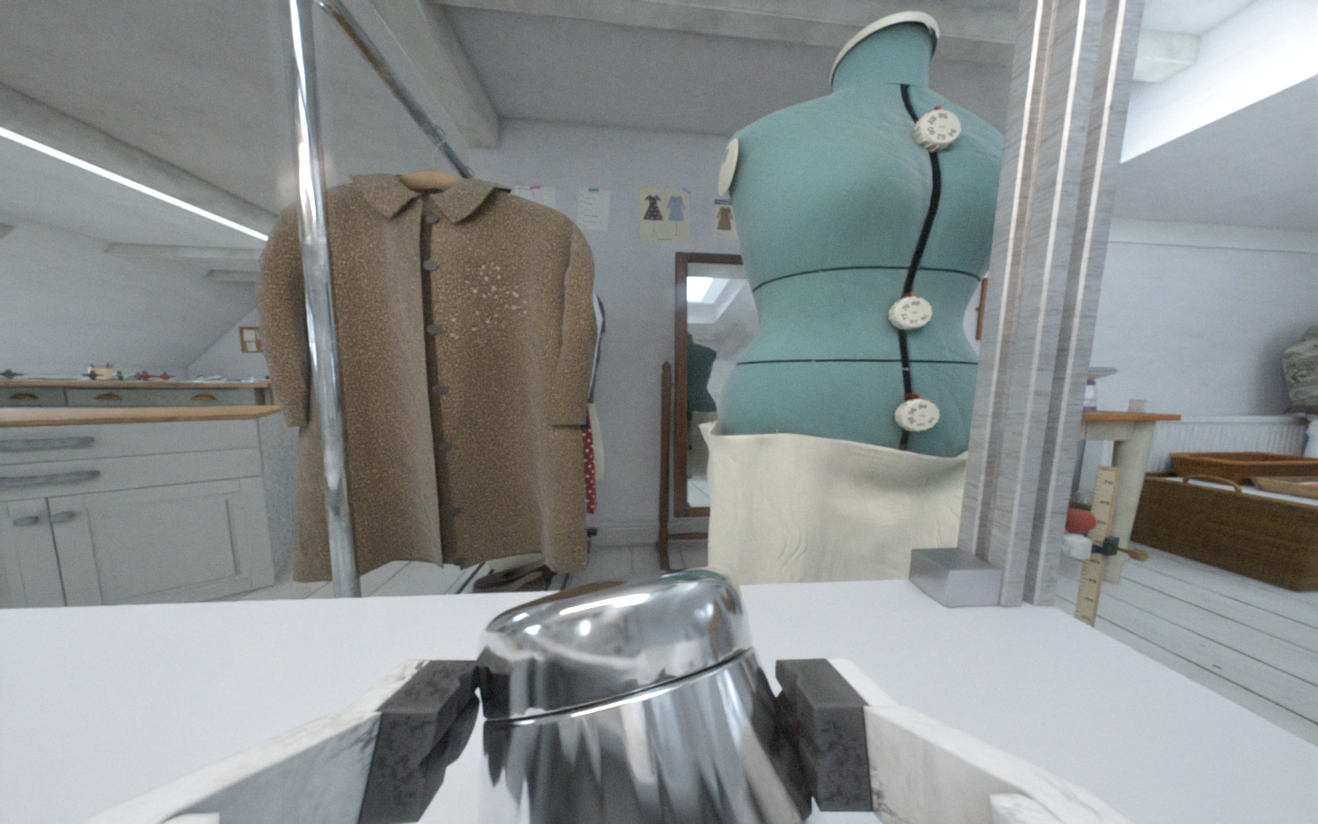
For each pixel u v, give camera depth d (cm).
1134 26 20.6
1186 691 17.8
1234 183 125.4
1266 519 125.8
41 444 89.3
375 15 95.3
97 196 190.4
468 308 62.1
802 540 39.6
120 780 13.4
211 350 372.9
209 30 99.8
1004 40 93.6
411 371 64.0
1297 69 84.3
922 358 40.1
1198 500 140.8
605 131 135.3
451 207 59.2
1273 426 170.8
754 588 26.6
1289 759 14.6
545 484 68.8
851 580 41.2
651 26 90.5
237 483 112.6
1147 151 109.0
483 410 66.8
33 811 12.4
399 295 61.9
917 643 21.0
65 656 19.4
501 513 72.3
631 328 144.6
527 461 71.6
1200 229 158.9
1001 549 24.6
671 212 140.8
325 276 38.9
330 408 40.1
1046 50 22.8
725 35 93.1
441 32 91.9
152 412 116.1
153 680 17.9
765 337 45.5
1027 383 23.0
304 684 17.8
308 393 62.8
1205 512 139.3
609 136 135.6
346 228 60.4
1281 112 93.3
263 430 119.5
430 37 89.7
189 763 14.0
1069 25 20.9
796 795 5.2
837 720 5.6
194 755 14.3
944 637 21.5
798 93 119.3
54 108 128.8
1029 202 23.8
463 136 125.5
